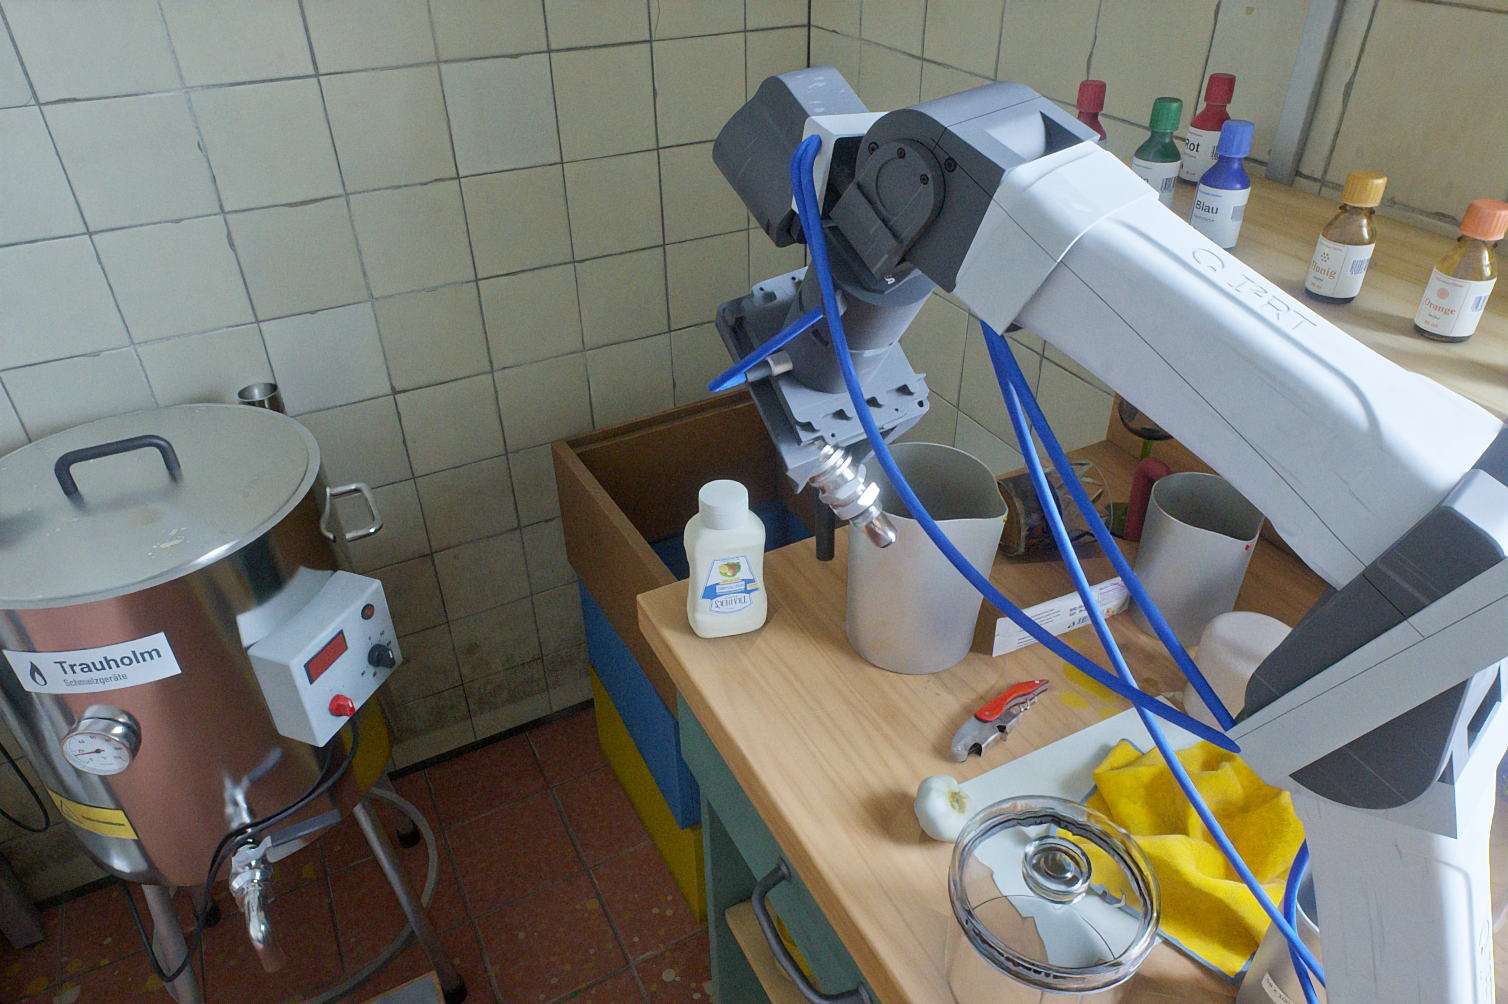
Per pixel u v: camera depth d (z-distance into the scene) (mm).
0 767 1544
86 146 1214
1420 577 308
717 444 1731
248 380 1437
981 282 390
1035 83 1186
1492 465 340
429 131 1388
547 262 1562
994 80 1247
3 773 1551
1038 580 989
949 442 1544
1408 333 661
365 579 1179
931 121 383
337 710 1131
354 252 1419
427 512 1677
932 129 384
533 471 1736
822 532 939
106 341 1327
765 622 941
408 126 1372
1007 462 1430
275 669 1079
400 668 1806
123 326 1328
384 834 1378
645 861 1774
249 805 1171
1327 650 340
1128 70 1063
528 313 1589
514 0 1358
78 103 1190
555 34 1404
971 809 737
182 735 1084
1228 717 375
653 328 1709
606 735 1891
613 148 1523
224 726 1105
